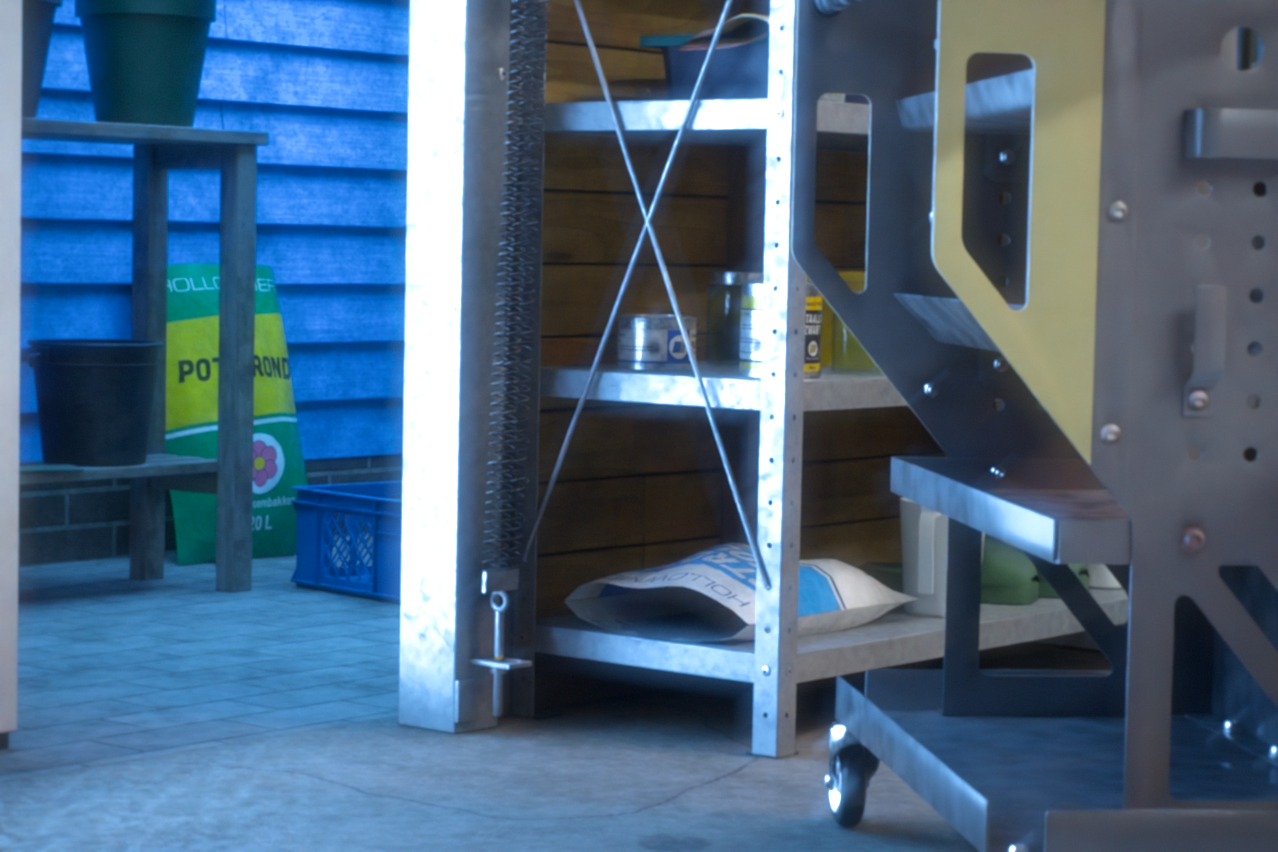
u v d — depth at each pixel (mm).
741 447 3950
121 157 5191
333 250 5614
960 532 2889
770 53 3289
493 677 3491
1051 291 2218
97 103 4665
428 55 3427
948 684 2899
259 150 5437
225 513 4755
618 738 3438
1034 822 2373
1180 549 2248
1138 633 2248
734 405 3351
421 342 3452
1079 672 2952
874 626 3602
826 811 3022
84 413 4576
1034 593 3846
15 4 3234
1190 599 2922
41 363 4592
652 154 3817
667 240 3852
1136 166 2219
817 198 4116
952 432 2882
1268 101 2231
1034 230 2213
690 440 3915
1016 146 2866
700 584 3430
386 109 5694
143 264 4862
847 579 3563
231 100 5370
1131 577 2245
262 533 5239
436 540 3448
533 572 3551
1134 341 2232
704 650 3387
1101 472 2232
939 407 2878
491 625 3483
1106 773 2603
